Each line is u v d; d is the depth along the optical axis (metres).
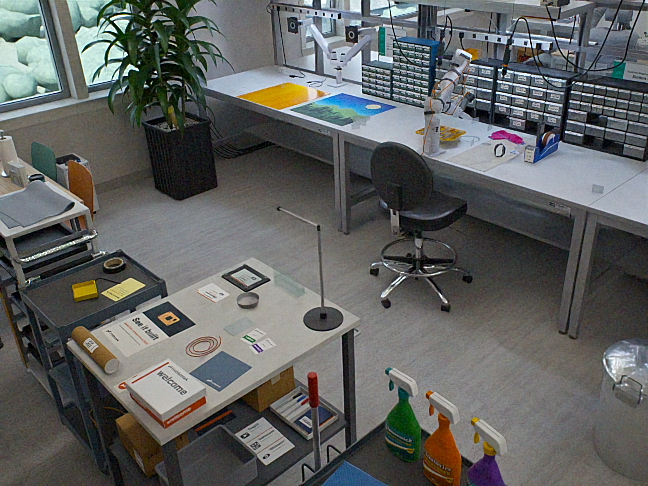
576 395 3.257
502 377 3.394
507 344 3.631
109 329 2.386
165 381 2.020
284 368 2.173
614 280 3.745
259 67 6.415
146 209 5.388
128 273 2.811
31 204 2.993
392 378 1.705
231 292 2.569
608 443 2.817
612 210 3.216
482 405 3.220
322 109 4.875
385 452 1.815
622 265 3.771
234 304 2.494
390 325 3.831
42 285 2.757
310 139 5.877
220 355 2.223
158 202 5.500
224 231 4.980
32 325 2.766
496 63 4.268
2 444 3.136
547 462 2.895
